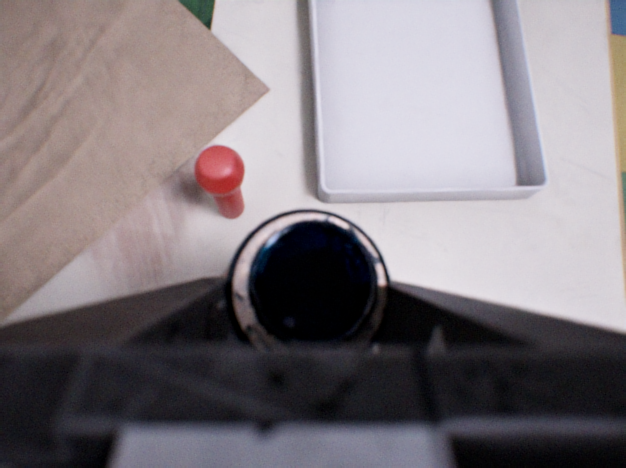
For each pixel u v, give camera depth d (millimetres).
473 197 275
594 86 311
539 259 279
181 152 274
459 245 277
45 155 267
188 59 288
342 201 270
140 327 53
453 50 306
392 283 126
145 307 70
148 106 279
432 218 279
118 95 279
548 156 296
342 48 299
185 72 286
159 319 60
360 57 299
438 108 295
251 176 276
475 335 66
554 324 63
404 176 282
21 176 263
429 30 308
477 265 275
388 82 296
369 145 285
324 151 281
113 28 288
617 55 954
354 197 264
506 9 307
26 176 263
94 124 274
